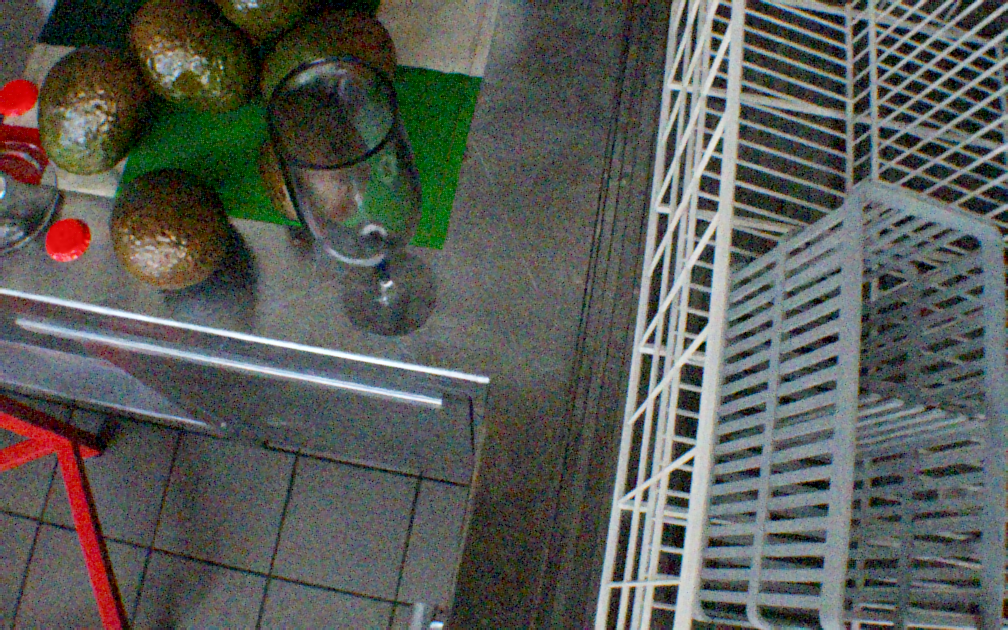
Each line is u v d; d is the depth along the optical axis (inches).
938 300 16.65
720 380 18.27
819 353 14.79
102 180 21.83
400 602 52.27
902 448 16.68
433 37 23.40
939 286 19.59
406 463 46.50
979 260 15.69
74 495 48.95
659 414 18.33
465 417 31.06
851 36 22.74
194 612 51.91
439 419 32.36
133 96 20.12
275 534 53.52
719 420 17.94
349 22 20.41
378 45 20.60
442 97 22.77
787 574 14.01
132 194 18.81
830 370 14.33
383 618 51.91
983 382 14.86
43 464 54.86
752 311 19.22
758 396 16.54
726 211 12.60
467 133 22.41
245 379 32.06
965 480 14.70
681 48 20.84
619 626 15.58
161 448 55.26
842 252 14.77
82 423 55.77
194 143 22.36
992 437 14.31
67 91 19.38
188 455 55.13
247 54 21.07
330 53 20.18
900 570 15.77
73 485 49.14
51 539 53.27
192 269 18.96
